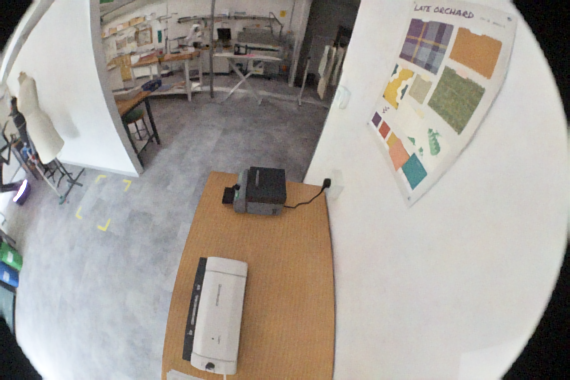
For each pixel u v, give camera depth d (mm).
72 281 673
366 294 339
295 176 1904
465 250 128
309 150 2250
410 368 110
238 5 2861
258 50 3530
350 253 473
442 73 162
